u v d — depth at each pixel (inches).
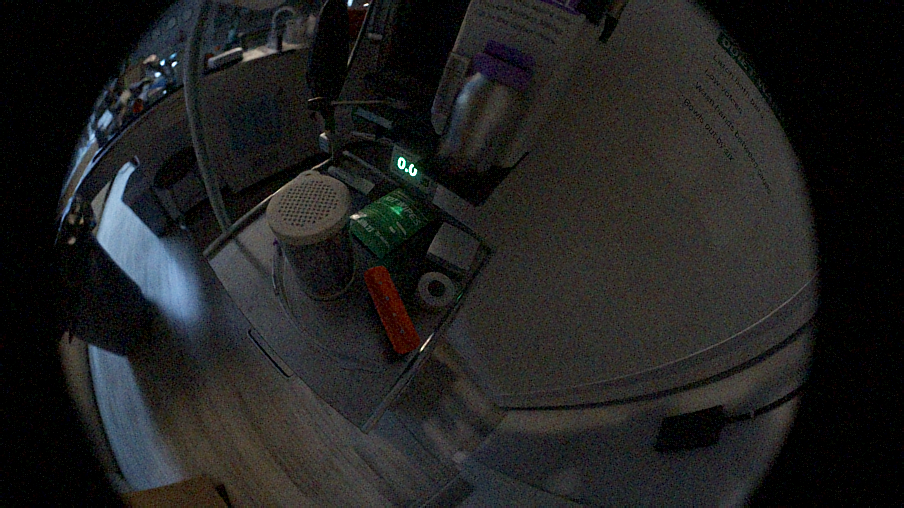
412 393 39.67
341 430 33.34
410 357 12.25
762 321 4.01
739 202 4.43
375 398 10.80
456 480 32.05
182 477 14.84
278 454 27.59
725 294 6.96
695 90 3.59
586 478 13.22
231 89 23.34
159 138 18.15
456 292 14.79
